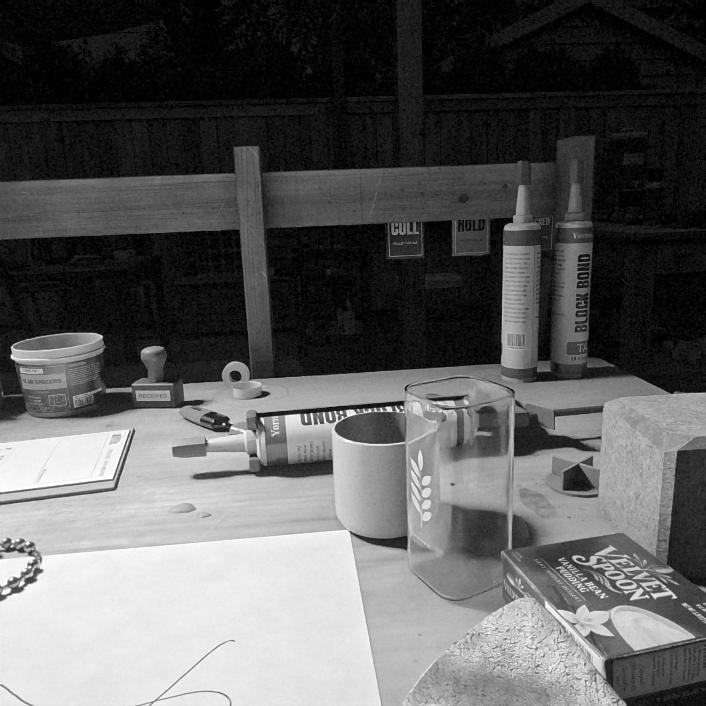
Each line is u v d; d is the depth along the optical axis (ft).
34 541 1.661
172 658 1.207
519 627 0.958
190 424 2.507
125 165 17.291
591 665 0.880
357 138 17.745
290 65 20.682
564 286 2.844
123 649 1.236
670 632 1.041
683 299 18.192
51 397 2.614
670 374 8.931
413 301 7.736
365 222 3.408
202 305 16.397
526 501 1.772
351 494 1.574
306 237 18.013
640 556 1.282
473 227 3.712
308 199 3.350
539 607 0.977
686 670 1.022
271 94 20.262
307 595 1.384
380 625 1.280
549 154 18.384
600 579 1.195
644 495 1.425
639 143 17.253
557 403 2.585
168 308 18.282
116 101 19.641
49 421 2.609
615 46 22.029
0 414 2.726
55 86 20.151
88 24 12.705
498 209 3.464
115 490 1.944
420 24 7.030
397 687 1.114
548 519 1.670
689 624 1.059
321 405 2.678
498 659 0.963
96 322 18.170
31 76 19.978
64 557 1.574
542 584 1.193
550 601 1.140
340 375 3.126
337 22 16.654
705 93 18.387
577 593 1.156
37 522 1.762
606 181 18.041
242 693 1.113
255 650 1.219
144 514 1.784
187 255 17.804
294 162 17.719
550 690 0.908
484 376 3.012
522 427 2.135
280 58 20.525
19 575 1.503
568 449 2.119
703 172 18.967
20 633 1.296
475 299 19.145
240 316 16.561
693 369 9.076
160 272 12.843
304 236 18.001
